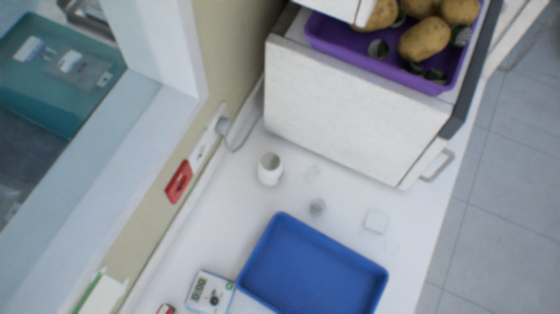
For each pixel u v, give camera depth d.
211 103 0.949
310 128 1.071
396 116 0.877
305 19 0.892
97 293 0.798
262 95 1.258
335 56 0.841
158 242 1.001
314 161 1.173
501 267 1.976
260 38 1.085
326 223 1.099
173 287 1.016
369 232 1.094
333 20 0.890
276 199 1.121
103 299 0.836
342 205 1.122
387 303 1.021
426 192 1.148
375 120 0.921
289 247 1.066
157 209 0.908
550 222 2.080
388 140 0.962
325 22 0.887
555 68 2.489
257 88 1.199
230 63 0.957
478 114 2.330
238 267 1.042
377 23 0.827
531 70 2.474
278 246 1.066
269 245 1.066
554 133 2.298
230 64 0.959
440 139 0.879
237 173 1.148
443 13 0.804
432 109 0.813
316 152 1.164
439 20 0.783
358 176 1.159
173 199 0.939
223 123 0.997
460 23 0.802
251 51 1.060
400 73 0.782
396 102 0.840
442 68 0.848
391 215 1.116
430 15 0.851
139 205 0.813
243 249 1.062
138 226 0.851
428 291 1.916
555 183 2.171
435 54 0.863
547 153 2.244
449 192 1.150
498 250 2.010
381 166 1.072
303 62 0.864
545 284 1.950
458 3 0.781
